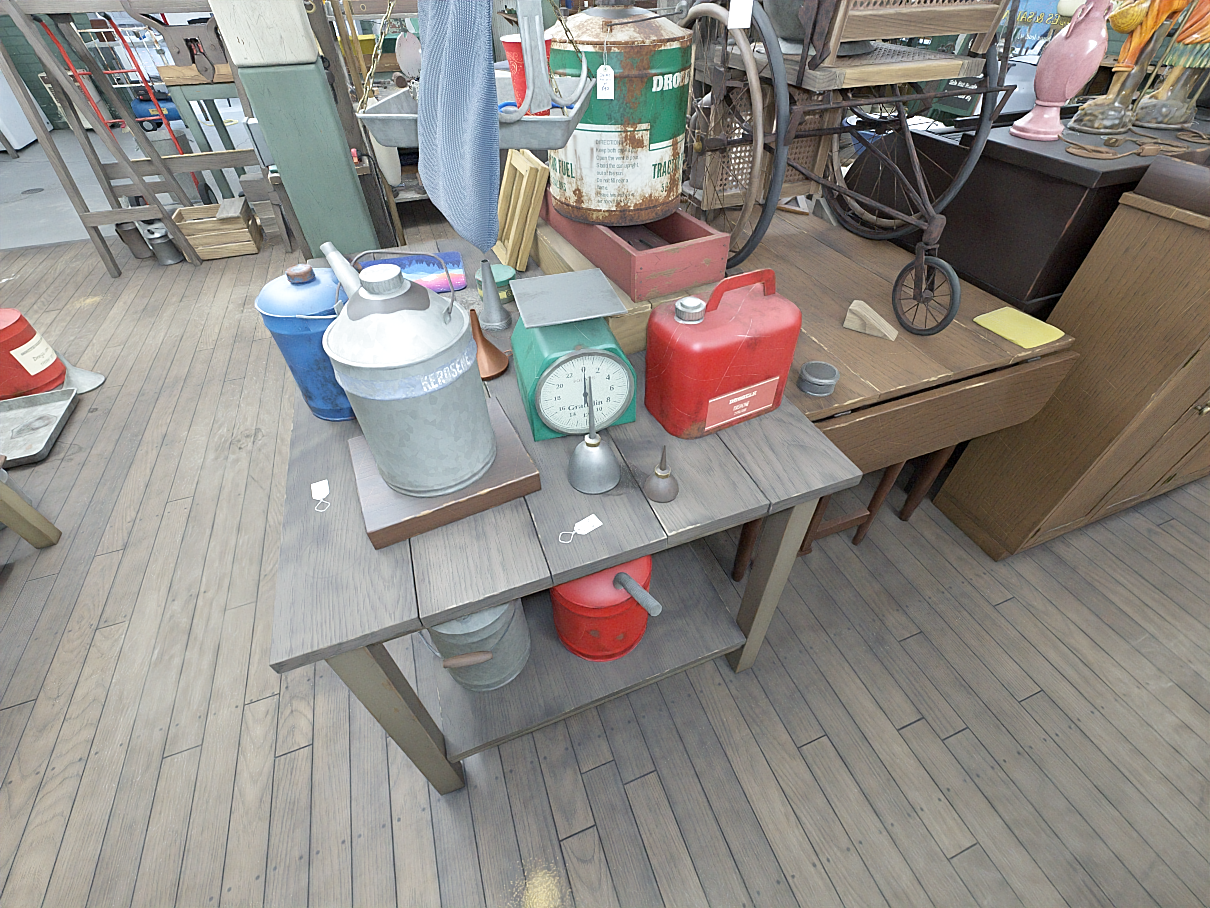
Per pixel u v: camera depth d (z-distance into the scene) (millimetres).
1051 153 1201
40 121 2667
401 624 685
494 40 6748
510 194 1445
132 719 1334
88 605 1569
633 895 1079
